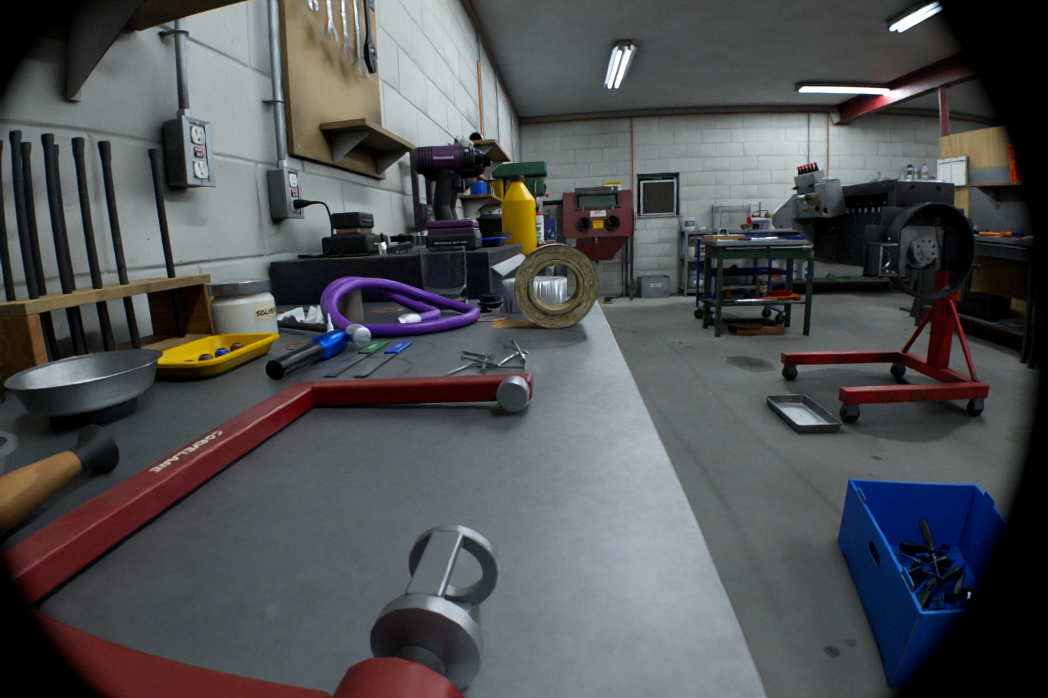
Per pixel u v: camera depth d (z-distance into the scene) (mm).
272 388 403
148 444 290
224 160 883
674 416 2475
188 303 648
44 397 289
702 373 3173
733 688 114
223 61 866
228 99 888
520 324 636
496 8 3425
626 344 4087
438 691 93
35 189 516
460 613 116
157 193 590
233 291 570
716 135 6587
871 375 2890
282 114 1078
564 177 7016
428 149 1030
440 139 2505
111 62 615
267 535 194
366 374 427
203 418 336
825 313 5014
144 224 700
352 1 1389
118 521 182
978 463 1674
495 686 121
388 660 97
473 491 225
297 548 185
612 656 129
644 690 117
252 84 961
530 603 152
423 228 1916
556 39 4074
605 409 320
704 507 1642
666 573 162
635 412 312
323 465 258
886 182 2041
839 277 6617
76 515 173
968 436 1918
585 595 155
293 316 711
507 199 1760
